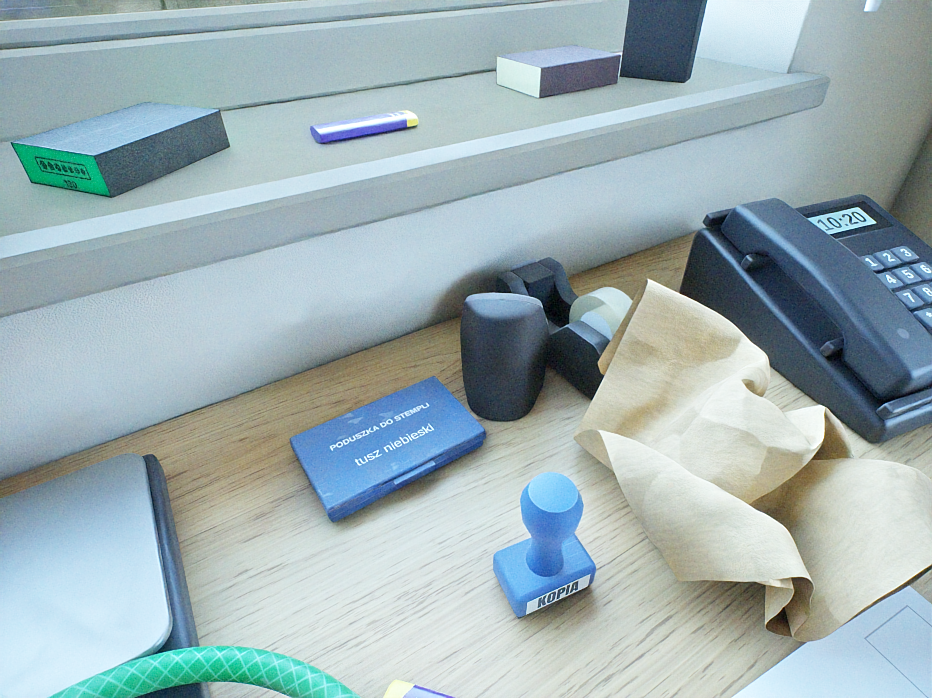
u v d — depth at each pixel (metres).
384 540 0.309
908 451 0.356
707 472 0.284
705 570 0.257
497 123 0.438
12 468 0.351
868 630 0.265
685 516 0.256
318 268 0.391
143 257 0.296
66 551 0.269
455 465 0.351
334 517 0.315
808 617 0.261
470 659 0.258
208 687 0.251
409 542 0.308
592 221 0.518
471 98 0.502
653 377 0.352
